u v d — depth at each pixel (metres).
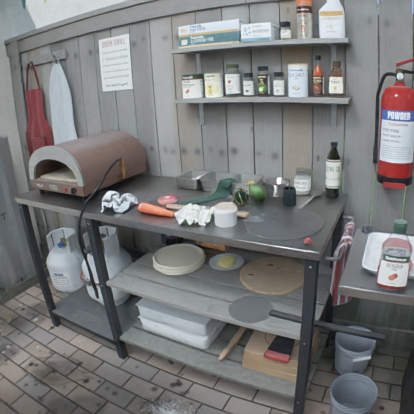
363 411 1.194
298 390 1.277
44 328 1.969
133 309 1.990
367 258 1.017
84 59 2.013
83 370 1.655
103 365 1.700
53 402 1.432
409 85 1.317
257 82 1.522
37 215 2.674
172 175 1.982
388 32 1.285
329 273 1.589
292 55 1.493
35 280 2.451
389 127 1.262
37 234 2.813
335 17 1.272
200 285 1.555
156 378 1.625
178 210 1.442
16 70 2.284
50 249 2.276
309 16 1.323
